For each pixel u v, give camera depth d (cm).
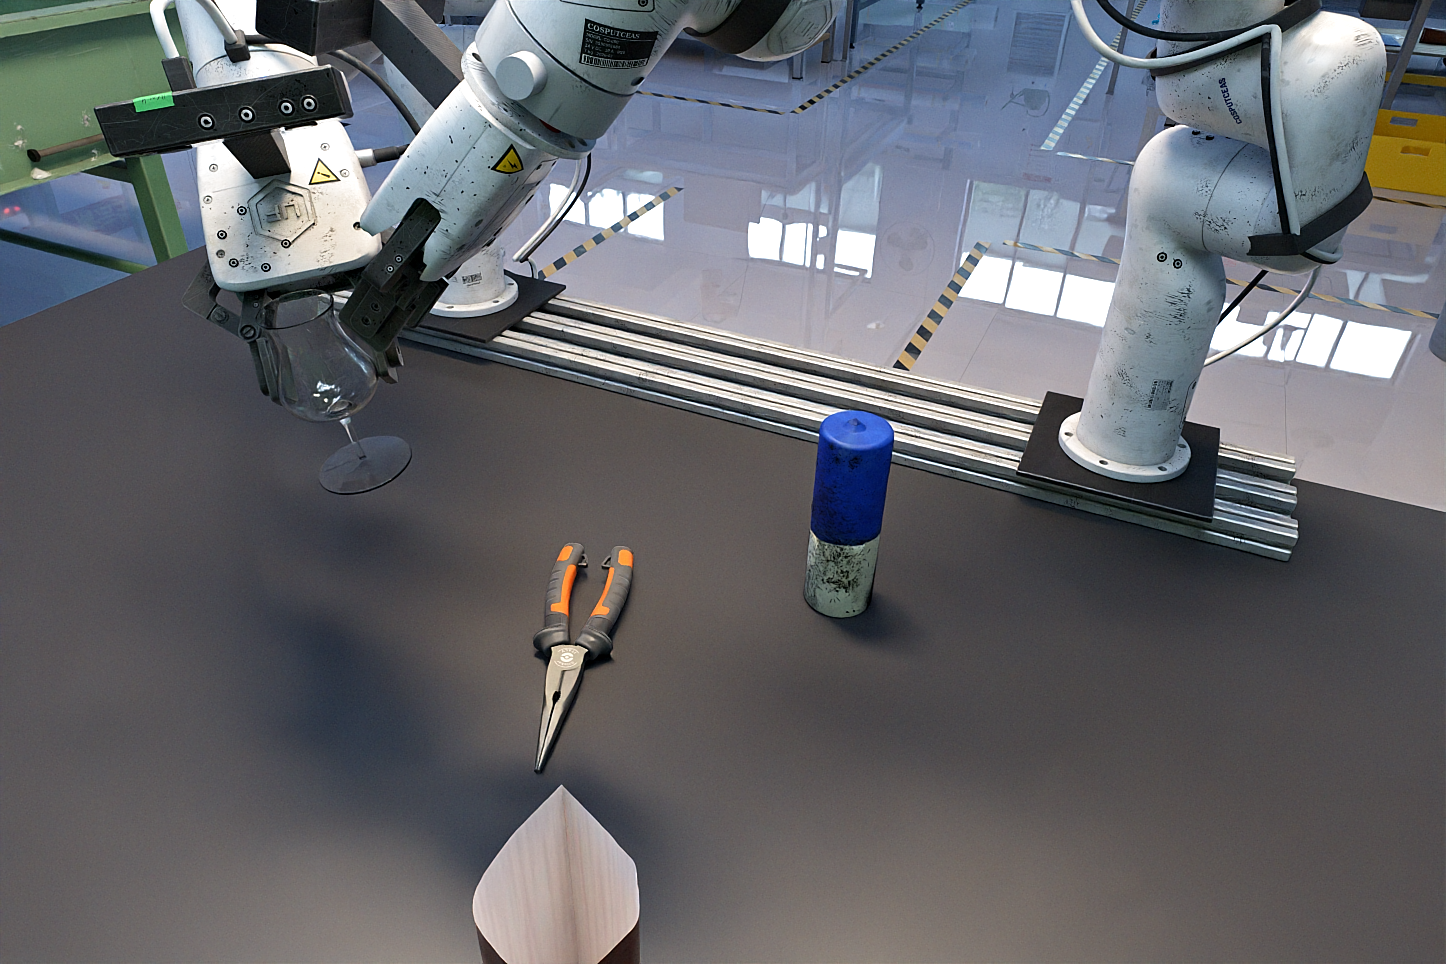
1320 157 73.8
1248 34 70.9
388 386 115.7
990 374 274.6
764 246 346.5
